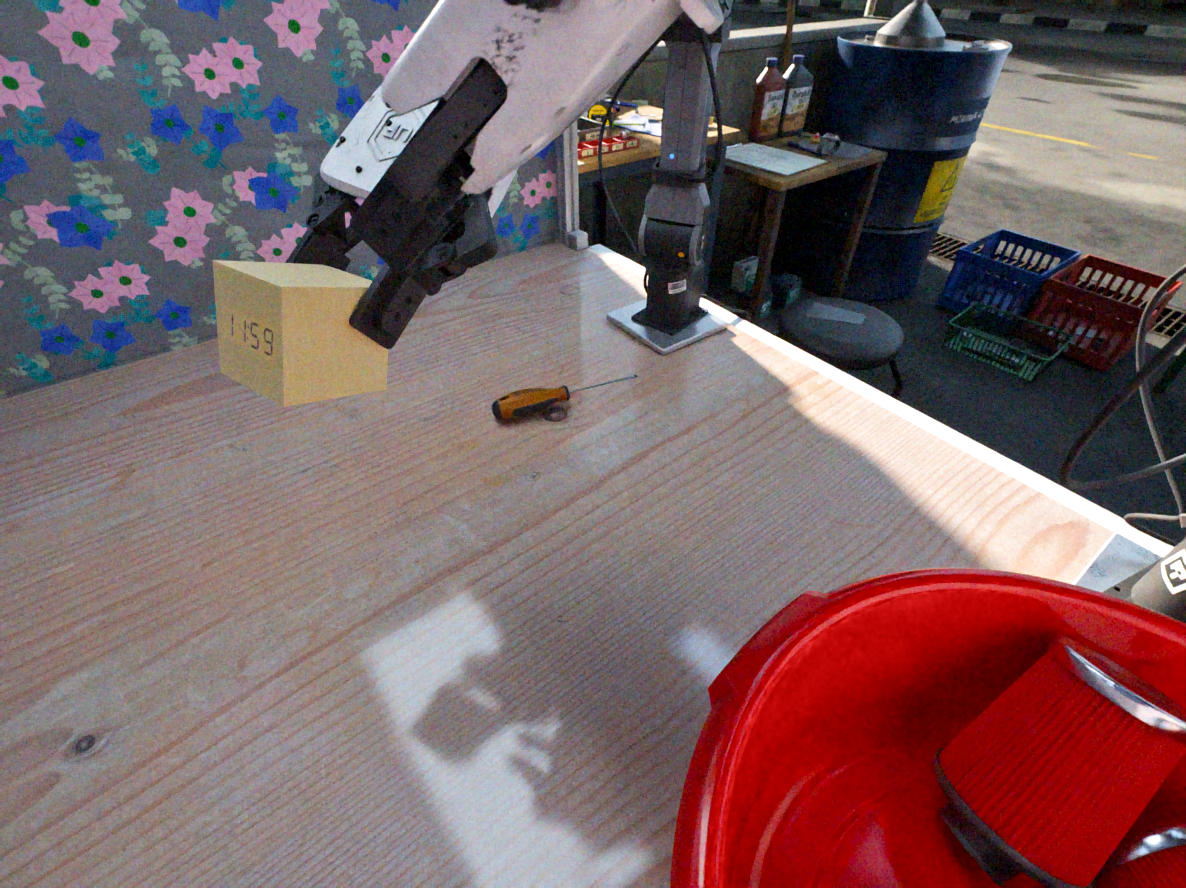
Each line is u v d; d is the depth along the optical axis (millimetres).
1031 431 1801
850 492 604
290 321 288
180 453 644
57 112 618
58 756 406
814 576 524
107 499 591
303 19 701
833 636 341
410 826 375
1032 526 571
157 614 491
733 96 2095
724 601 504
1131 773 293
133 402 714
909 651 382
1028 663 376
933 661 390
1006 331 2258
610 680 449
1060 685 317
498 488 606
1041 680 328
